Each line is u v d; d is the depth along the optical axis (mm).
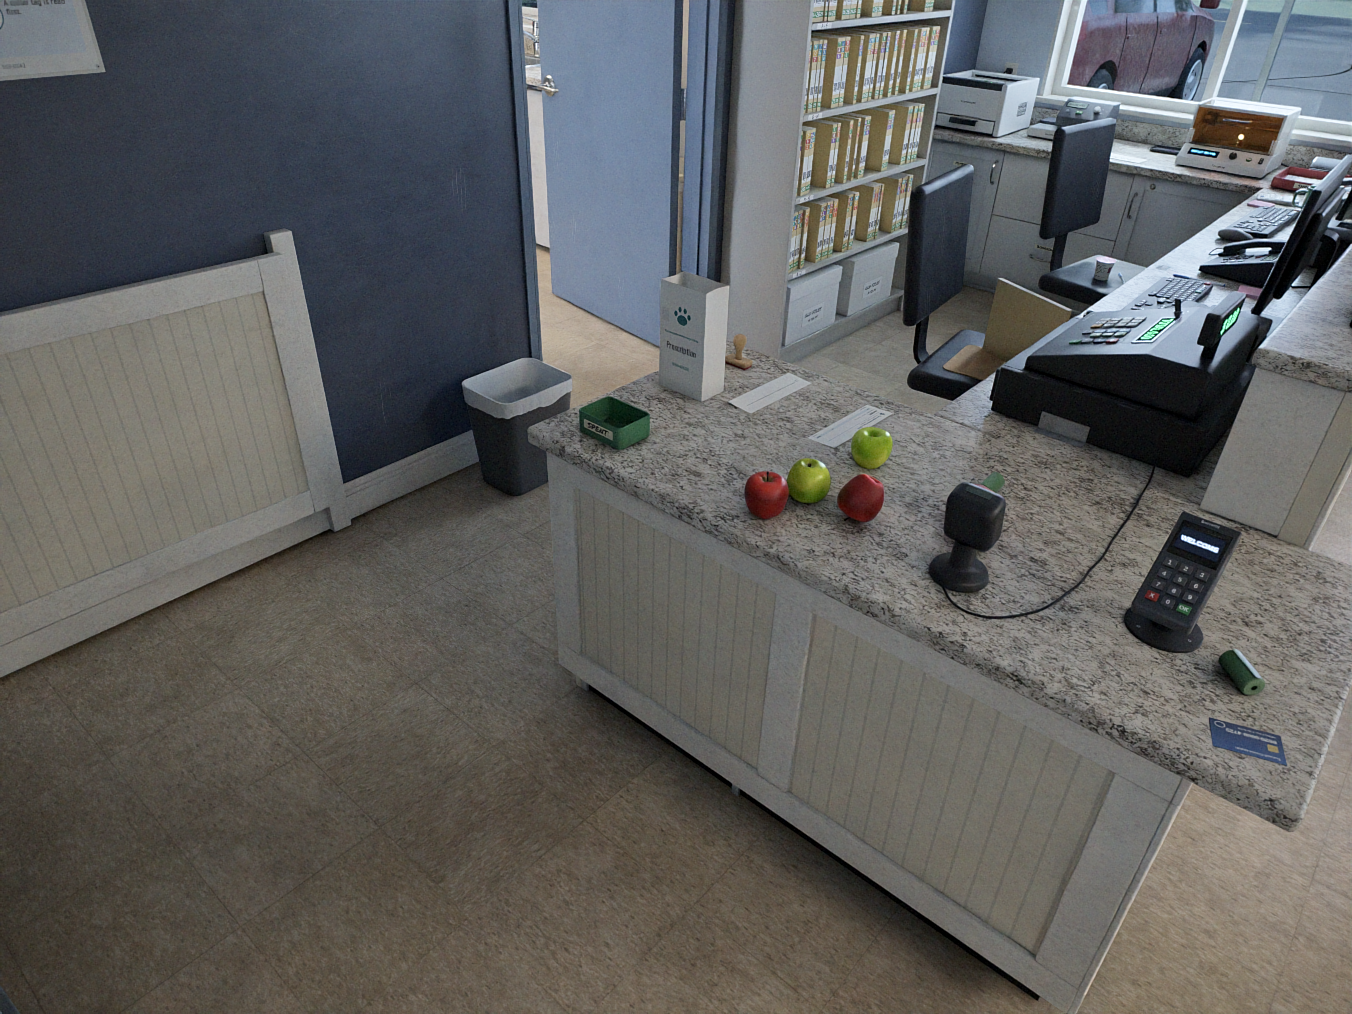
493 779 2044
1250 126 3904
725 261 3824
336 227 2489
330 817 1946
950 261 2929
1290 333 1542
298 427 2545
